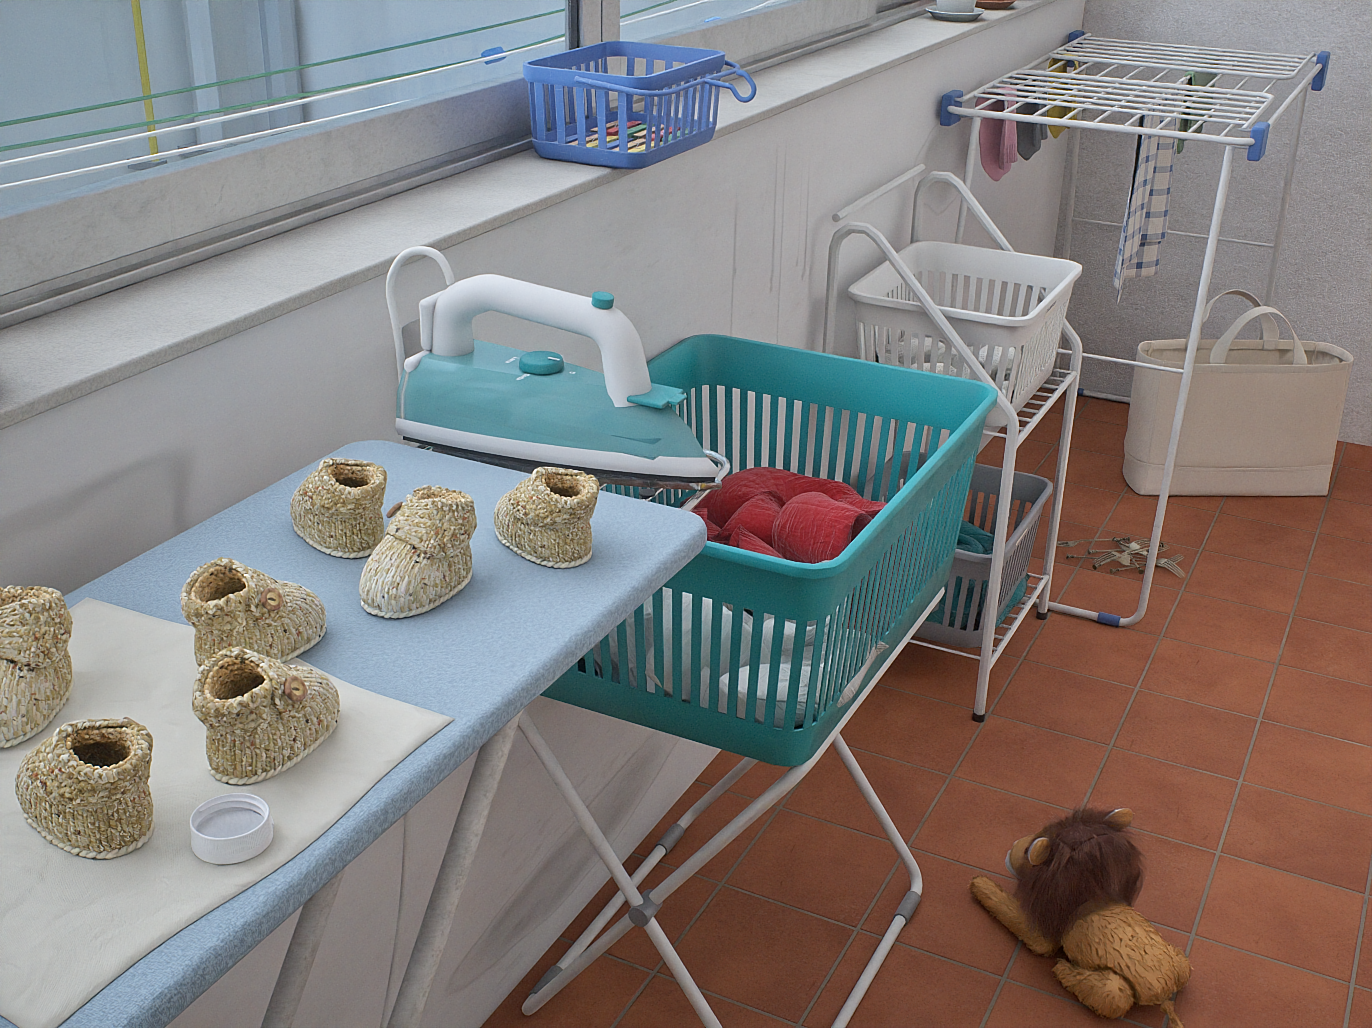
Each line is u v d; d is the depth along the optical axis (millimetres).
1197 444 3377
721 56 1827
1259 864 2263
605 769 2109
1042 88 2880
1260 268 3690
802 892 2182
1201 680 2727
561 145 1753
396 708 933
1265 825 2347
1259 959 2076
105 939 744
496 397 1278
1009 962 2062
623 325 1240
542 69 1720
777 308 2319
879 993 2002
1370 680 2739
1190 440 3374
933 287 2738
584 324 1244
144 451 1205
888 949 2058
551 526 1089
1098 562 3105
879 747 2515
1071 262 2615
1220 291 3752
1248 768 2483
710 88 1828
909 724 2579
